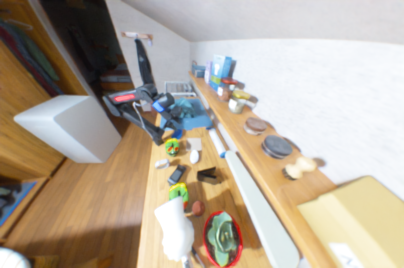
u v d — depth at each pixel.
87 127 1.131
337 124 0.217
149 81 1.839
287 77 0.311
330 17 0.167
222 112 0.437
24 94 0.960
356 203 0.125
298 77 0.282
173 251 0.234
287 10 0.206
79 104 1.036
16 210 0.844
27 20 1.061
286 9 0.206
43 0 2.101
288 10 0.205
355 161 0.195
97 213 0.982
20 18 1.030
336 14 0.156
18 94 0.913
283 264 0.270
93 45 3.503
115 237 0.872
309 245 0.143
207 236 0.298
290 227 0.166
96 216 0.963
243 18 0.322
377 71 0.157
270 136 0.290
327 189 0.214
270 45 0.351
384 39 0.140
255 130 0.322
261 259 0.340
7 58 0.834
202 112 1.084
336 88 0.212
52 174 1.183
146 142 1.760
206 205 0.455
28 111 0.836
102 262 0.673
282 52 0.315
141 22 1.406
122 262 0.768
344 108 0.204
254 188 0.432
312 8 0.172
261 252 0.344
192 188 0.505
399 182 0.144
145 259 0.318
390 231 0.101
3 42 0.825
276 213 0.398
